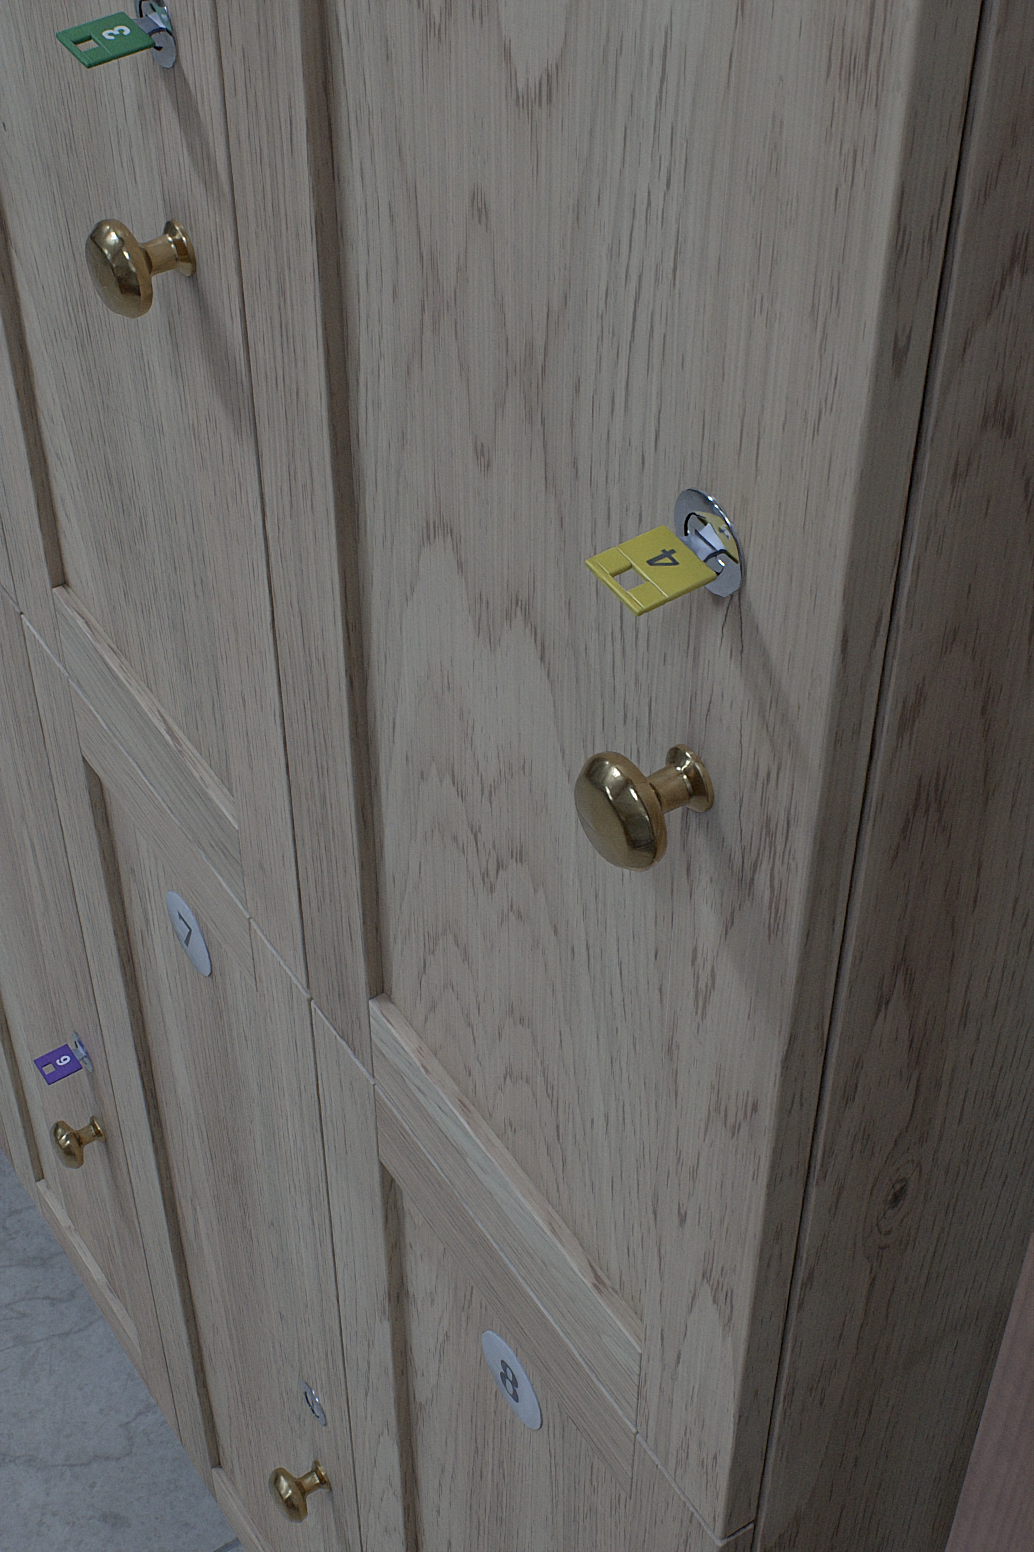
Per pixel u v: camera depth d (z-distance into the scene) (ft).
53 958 5.200
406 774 2.910
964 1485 2.132
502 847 2.740
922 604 1.921
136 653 3.704
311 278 2.491
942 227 1.658
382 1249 3.760
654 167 1.898
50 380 3.517
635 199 1.941
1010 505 1.906
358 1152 3.657
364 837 3.089
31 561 3.915
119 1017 4.736
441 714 2.737
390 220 2.340
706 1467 2.902
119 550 3.562
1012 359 1.787
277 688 3.113
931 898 2.235
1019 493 1.903
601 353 2.089
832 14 1.588
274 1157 4.229
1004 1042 2.523
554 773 2.533
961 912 2.287
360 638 2.852
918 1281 2.795
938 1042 2.433
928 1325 2.899
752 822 2.139
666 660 2.214
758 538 1.935
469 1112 3.185
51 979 5.313
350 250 2.447
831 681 1.930
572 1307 3.092
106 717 3.906
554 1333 3.198
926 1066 2.451
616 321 2.045
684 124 1.838
